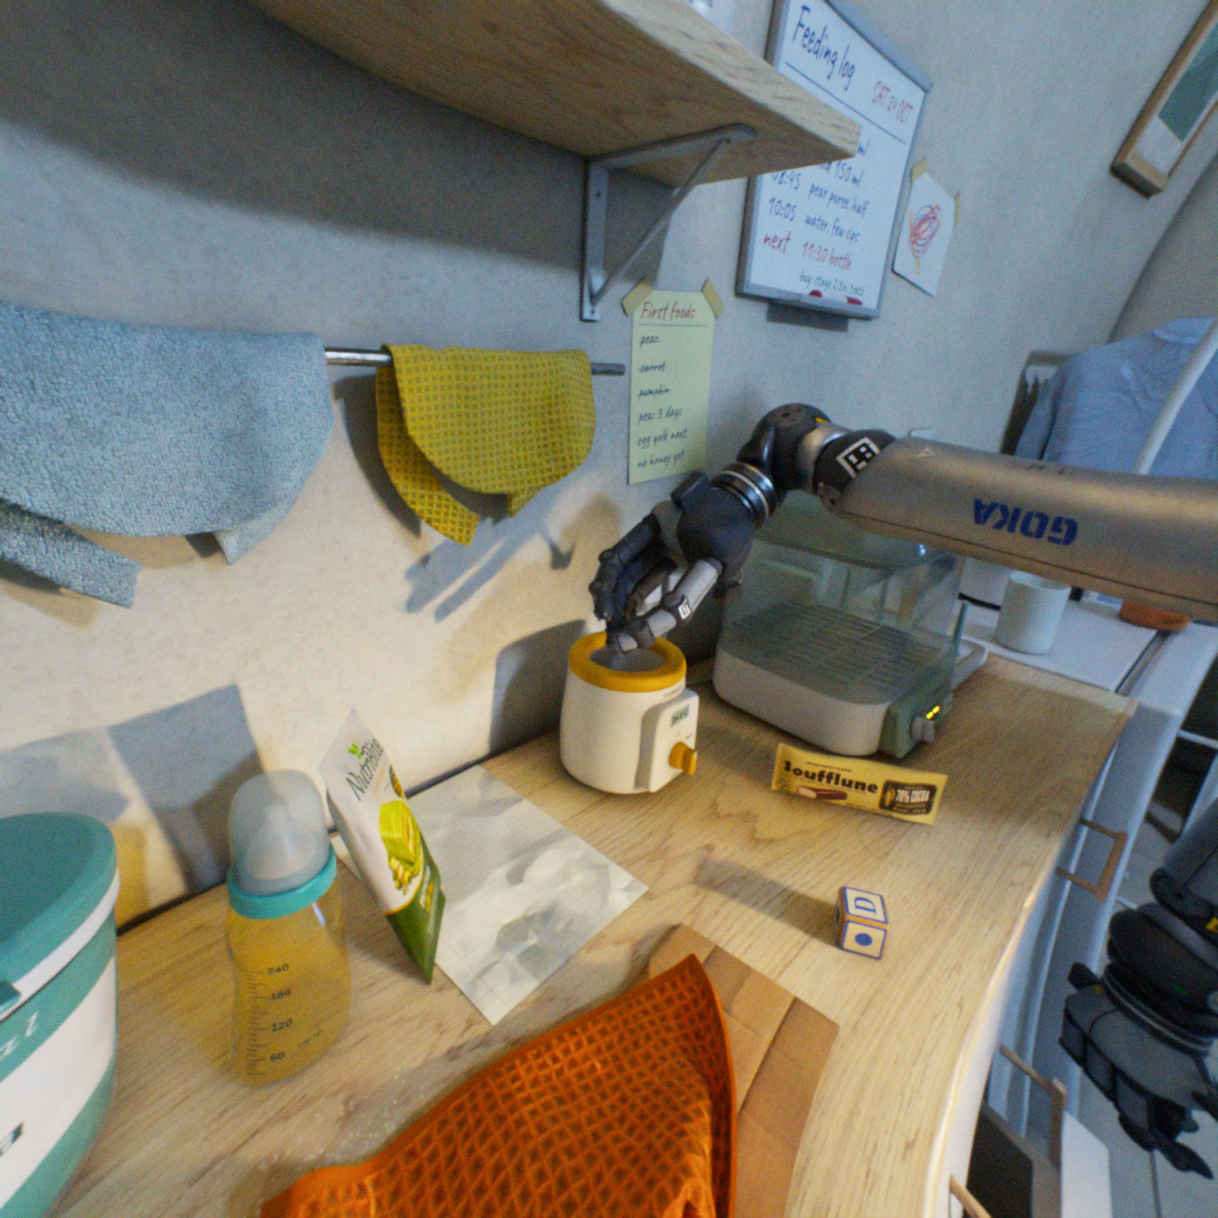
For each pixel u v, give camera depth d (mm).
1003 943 532
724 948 505
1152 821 2092
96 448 361
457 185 529
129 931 500
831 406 1072
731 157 579
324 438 427
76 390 350
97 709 455
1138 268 2192
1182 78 1664
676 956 490
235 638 505
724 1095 395
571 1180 347
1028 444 1756
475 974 471
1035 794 719
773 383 933
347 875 552
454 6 374
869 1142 400
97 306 400
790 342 934
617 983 472
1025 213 1423
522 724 759
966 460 443
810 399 1018
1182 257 2194
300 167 451
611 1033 425
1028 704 916
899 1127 409
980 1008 480
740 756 750
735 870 583
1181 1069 855
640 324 714
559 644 766
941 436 1470
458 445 522
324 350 438
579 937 506
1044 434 1732
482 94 477
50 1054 345
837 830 642
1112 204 1780
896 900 562
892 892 570
